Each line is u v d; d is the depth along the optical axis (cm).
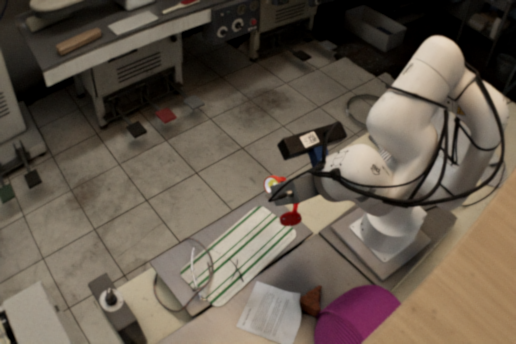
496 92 61.9
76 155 244.7
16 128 234.5
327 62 328.1
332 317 77.4
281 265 95.2
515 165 130.1
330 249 98.7
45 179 229.9
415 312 13.0
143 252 203.1
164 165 243.6
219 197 230.3
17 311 70.9
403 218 90.6
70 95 284.8
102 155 246.0
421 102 58.9
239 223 102.2
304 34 326.8
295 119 278.0
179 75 279.3
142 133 235.3
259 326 84.4
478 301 13.3
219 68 313.1
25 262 190.9
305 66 321.8
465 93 63.4
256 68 315.6
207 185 235.4
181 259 94.6
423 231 103.4
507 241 15.1
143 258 200.8
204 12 214.5
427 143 60.6
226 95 290.9
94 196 224.5
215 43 229.6
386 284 92.6
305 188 69.3
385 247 94.9
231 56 325.3
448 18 418.1
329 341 75.7
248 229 101.1
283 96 293.8
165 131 263.1
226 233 100.0
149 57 249.6
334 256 97.4
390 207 63.2
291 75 312.0
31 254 194.7
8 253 193.0
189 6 212.2
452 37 385.6
